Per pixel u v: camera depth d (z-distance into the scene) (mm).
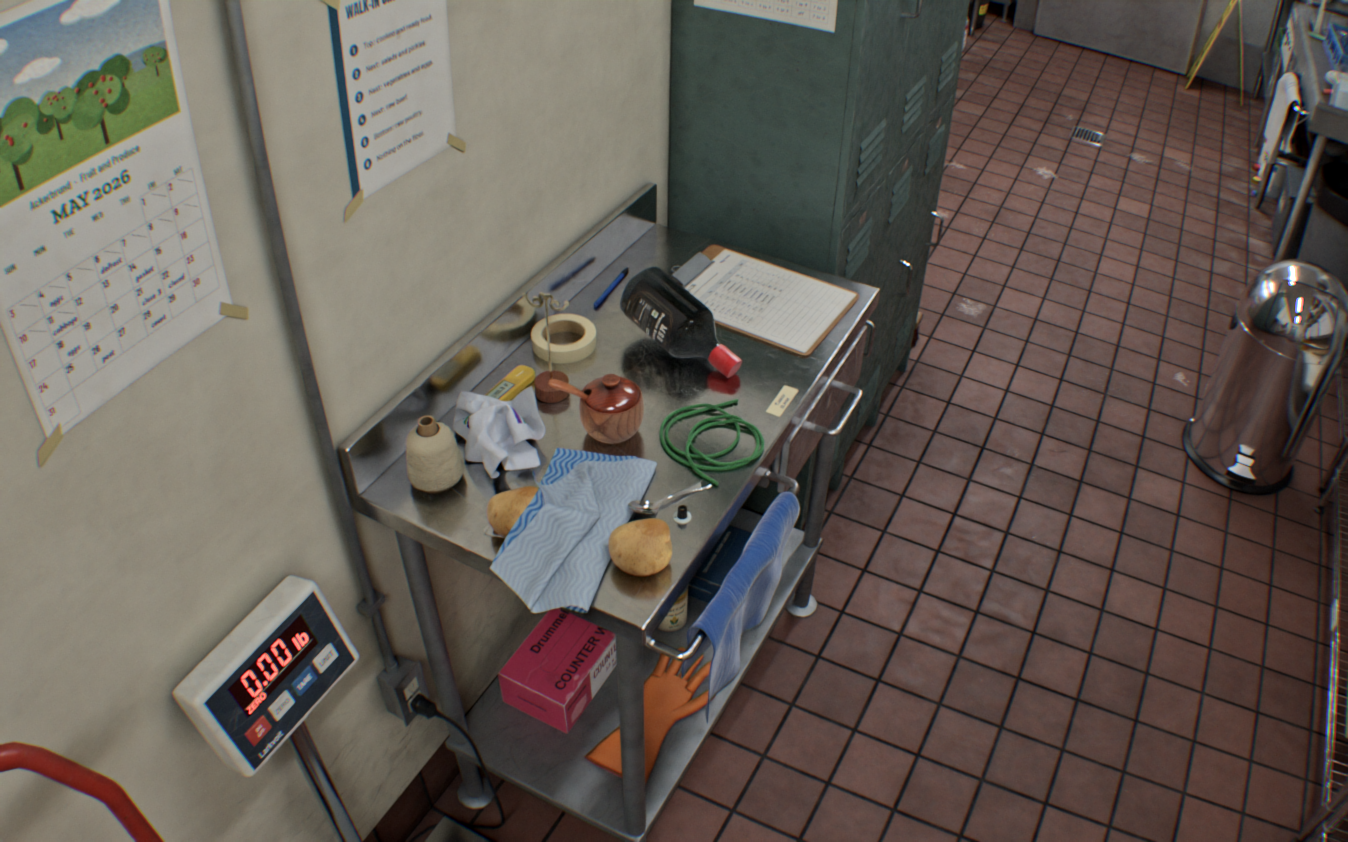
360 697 1635
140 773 1181
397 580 1640
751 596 1533
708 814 2015
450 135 1400
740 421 1576
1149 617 2426
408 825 1924
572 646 1955
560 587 1314
